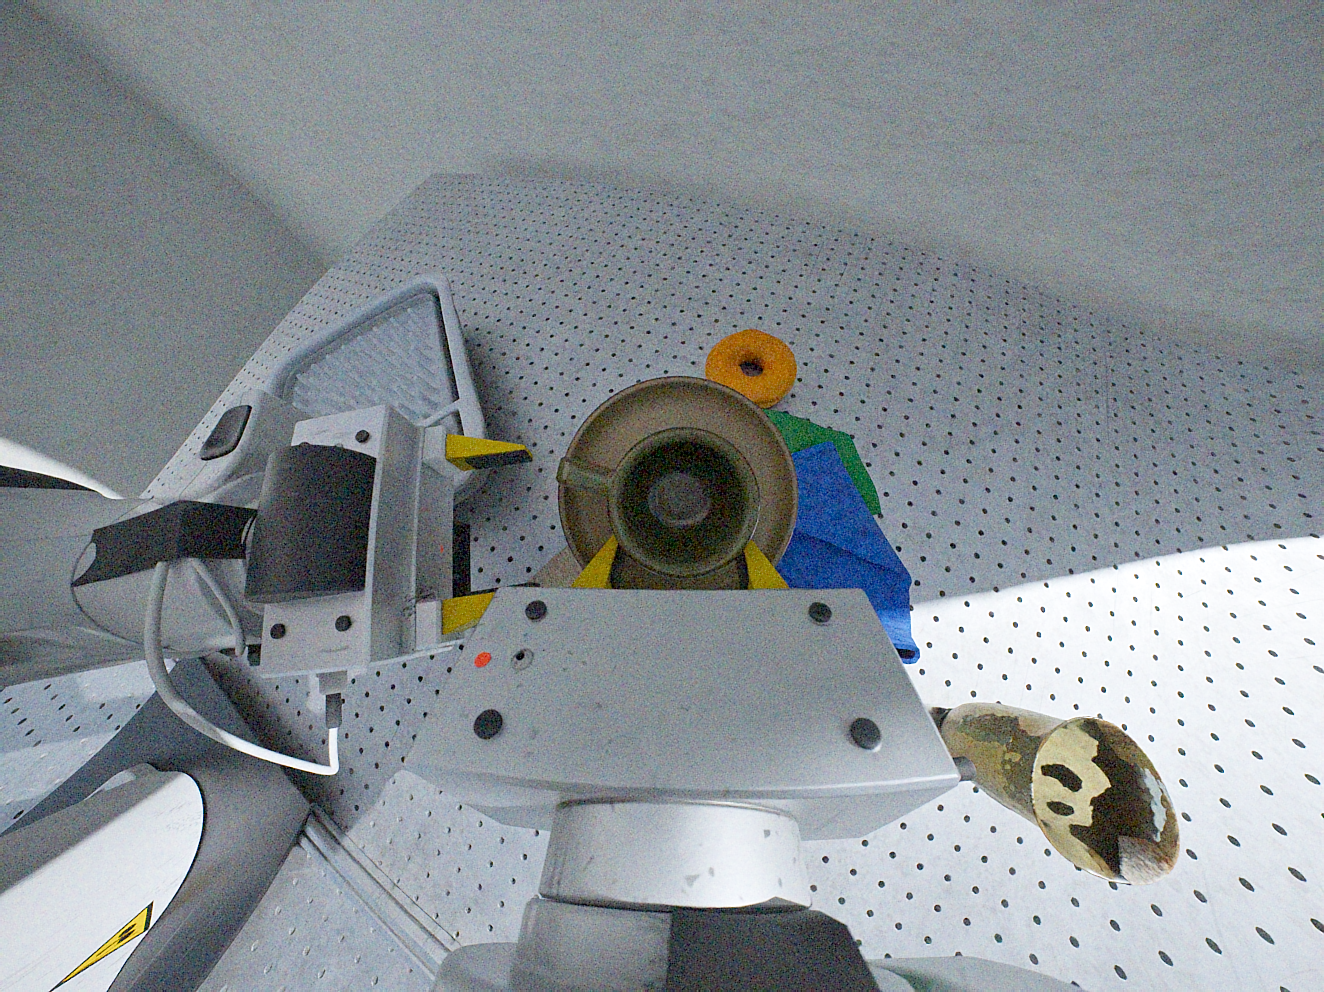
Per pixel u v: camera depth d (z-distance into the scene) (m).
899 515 0.312
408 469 0.149
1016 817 0.220
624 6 0.372
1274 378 0.321
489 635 0.085
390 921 0.213
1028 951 0.191
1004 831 0.218
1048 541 0.289
